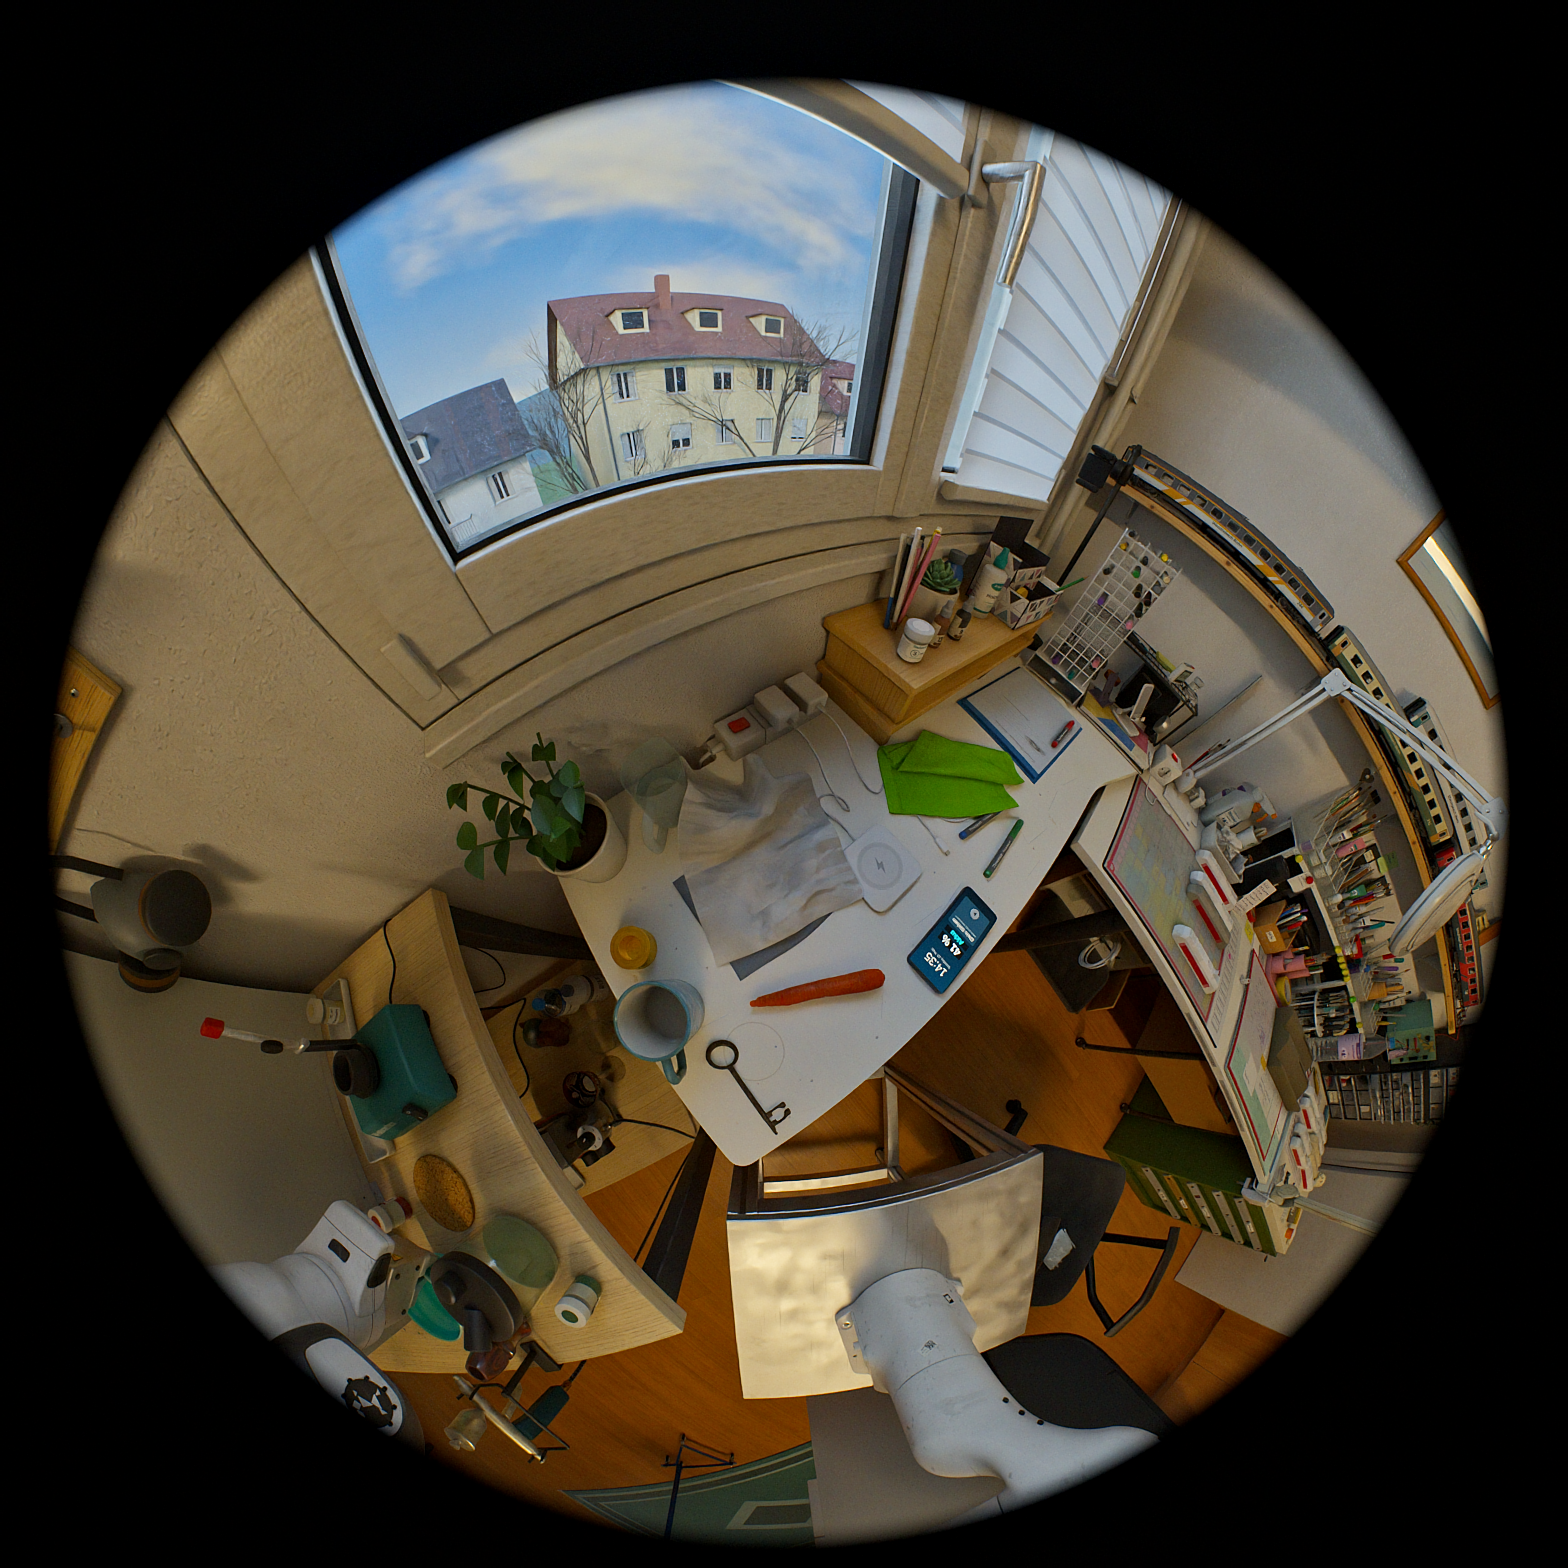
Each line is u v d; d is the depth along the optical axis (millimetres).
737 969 388
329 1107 136
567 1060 689
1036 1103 841
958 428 647
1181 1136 458
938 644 435
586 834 374
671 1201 334
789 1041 354
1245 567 259
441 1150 173
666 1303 141
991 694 621
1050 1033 963
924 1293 165
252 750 89
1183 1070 480
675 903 420
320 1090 138
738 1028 358
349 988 228
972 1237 221
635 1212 653
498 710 239
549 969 844
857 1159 790
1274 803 412
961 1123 430
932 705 519
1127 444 336
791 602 417
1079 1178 388
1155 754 626
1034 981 1060
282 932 165
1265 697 363
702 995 373
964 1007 1026
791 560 353
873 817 489
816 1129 840
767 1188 652
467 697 239
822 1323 165
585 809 391
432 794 270
